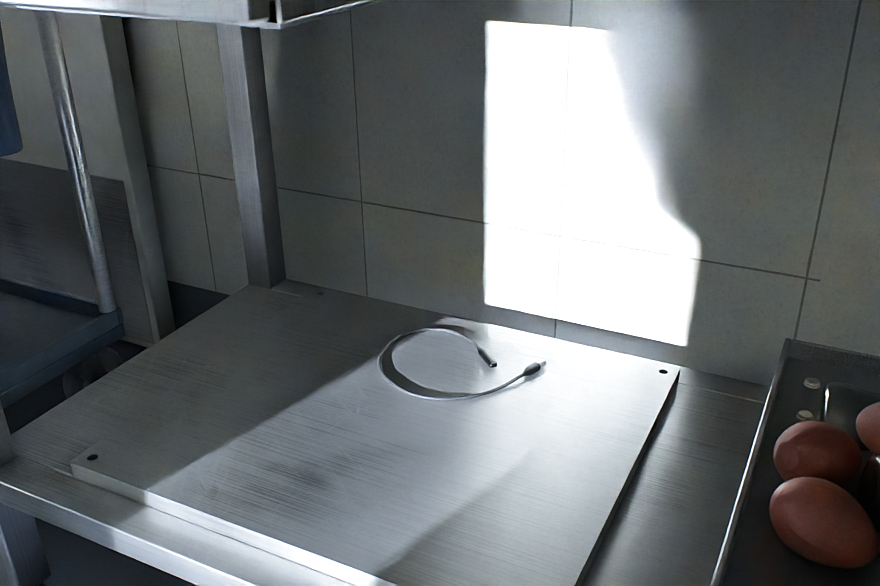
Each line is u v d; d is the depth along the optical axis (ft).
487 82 3.422
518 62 3.329
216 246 4.486
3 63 3.289
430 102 3.573
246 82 3.626
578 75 3.243
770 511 2.143
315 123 3.880
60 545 3.481
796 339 3.282
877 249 3.013
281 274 4.114
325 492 2.644
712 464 2.837
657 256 3.399
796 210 3.086
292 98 3.881
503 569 2.347
